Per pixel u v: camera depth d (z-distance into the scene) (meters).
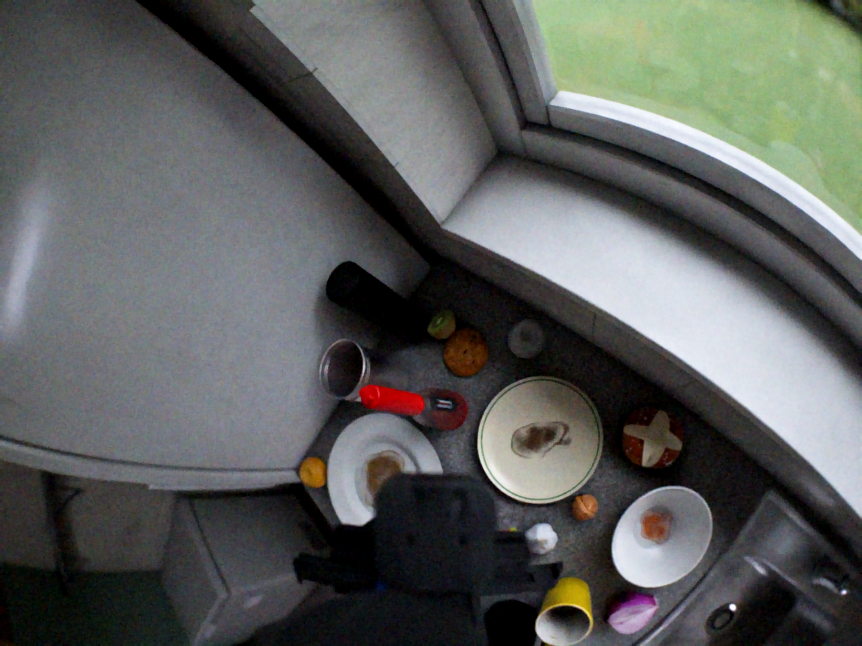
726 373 0.221
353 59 0.217
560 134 0.325
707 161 0.199
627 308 0.292
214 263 0.324
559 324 0.490
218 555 0.962
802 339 0.174
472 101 0.344
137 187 0.204
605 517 0.369
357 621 0.061
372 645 0.053
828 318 0.152
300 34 0.169
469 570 0.096
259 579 1.002
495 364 0.523
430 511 0.103
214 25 0.163
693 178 0.233
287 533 1.396
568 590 0.314
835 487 0.101
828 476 0.113
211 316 0.355
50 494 0.477
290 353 0.493
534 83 0.275
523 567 0.149
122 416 0.291
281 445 0.586
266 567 1.094
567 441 0.427
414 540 0.099
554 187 0.371
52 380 0.184
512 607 0.354
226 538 1.081
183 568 0.950
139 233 0.231
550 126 0.336
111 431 0.280
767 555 0.199
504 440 0.472
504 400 0.484
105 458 0.286
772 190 0.153
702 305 0.250
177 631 0.871
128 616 0.683
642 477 0.362
